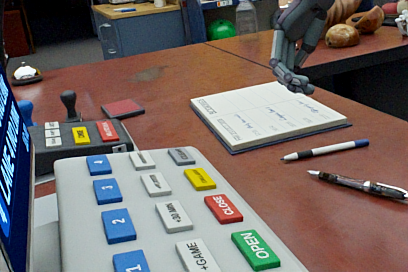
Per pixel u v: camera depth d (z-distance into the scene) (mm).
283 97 969
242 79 1204
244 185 652
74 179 599
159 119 972
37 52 7962
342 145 723
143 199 550
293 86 680
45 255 503
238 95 1020
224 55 1525
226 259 440
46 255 503
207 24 3548
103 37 4160
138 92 1201
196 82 1229
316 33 720
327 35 1463
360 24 1559
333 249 500
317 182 638
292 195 612
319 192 612
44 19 13786
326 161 695
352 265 474
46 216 637
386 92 1846
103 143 798
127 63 1582
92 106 1126
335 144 750
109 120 928
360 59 1316
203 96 1096
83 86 1335
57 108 1147
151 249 451
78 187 576
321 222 548
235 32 3426
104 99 1174
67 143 795
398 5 1752
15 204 381
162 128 916
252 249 446
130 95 1182
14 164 435
